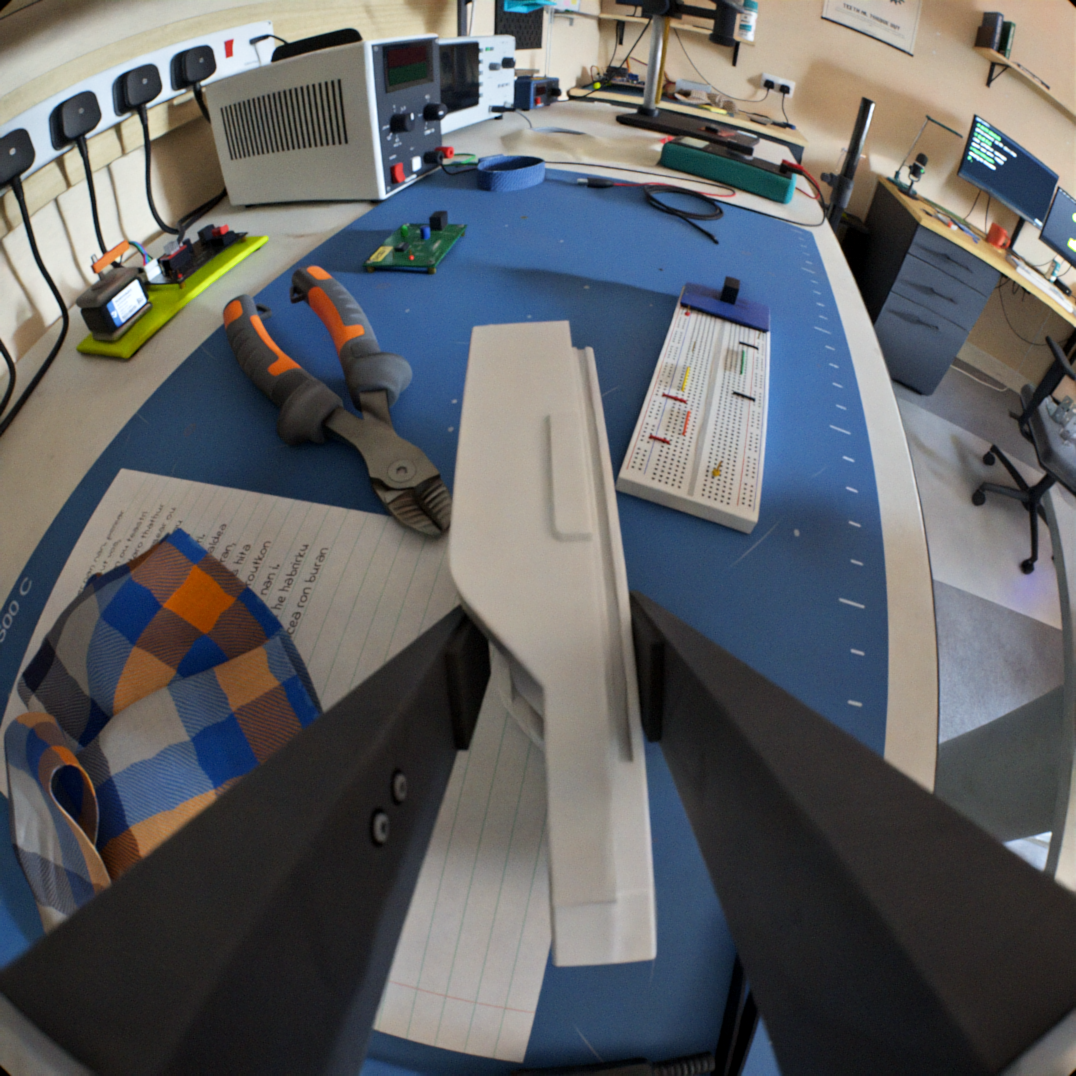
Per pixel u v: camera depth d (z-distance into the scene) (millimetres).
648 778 136
